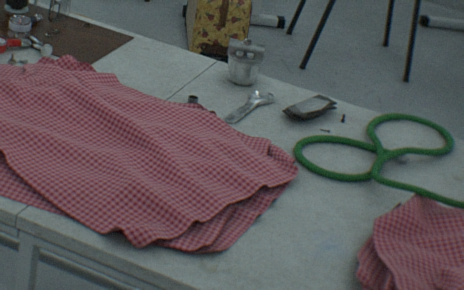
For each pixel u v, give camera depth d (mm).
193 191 2166
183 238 2057
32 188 2148
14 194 2131
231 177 2240
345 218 2243
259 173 2316
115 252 2004
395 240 2146
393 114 2718
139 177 2165
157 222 2086
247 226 2154
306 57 5043
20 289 2137
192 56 2906
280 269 2035
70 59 2678
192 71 2815
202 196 2155
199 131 2418
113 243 2030
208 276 1978
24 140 2259
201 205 2141
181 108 2500
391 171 2467
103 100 2421
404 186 2280
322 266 2065
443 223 2233
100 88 2549
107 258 2006
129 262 1987
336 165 2454
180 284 1952
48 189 2132
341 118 2688
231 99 2693
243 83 2769
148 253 2018
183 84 2732
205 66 2857
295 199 2284
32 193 2139
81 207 2105
